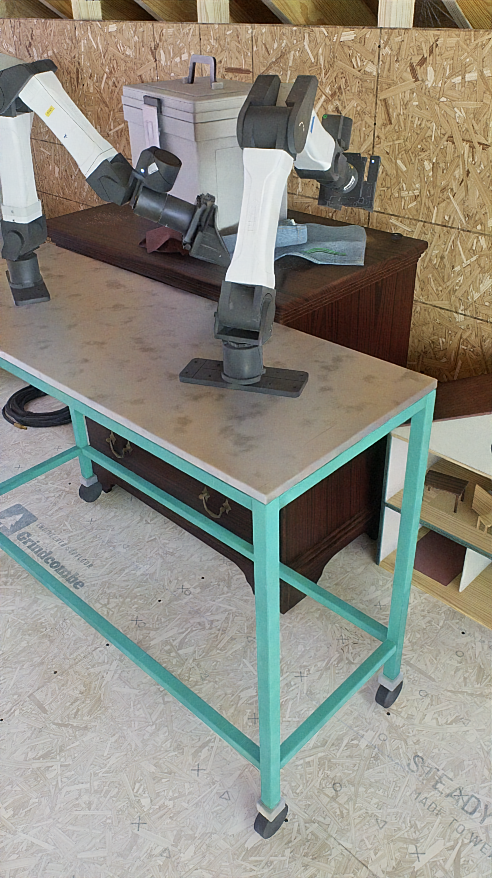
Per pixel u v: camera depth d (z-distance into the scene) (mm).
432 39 1562
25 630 1777
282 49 1844
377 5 2397
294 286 1416
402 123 1692
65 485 2279
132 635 1752
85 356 1248
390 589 1855
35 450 2453
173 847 1324
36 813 1386
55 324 1368
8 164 1371
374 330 1646
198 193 1597
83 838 1343
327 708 1325
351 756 1466
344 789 1407
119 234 1737
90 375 1188
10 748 1505
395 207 1797
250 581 1838
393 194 1786
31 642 1744
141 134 1745
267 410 1076
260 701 1140
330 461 992
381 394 1106
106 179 1304
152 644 1727
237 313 1088
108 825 1362
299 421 1047
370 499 1944
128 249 1640
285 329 1316
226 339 1110
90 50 2373
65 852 1323
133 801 1400
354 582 1880
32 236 1443
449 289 1783
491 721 1523
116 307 1429
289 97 1051
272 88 1085
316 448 987
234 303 1087
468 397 1638
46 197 2935
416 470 1218
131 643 1468
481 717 1532
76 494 2237
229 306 1090
